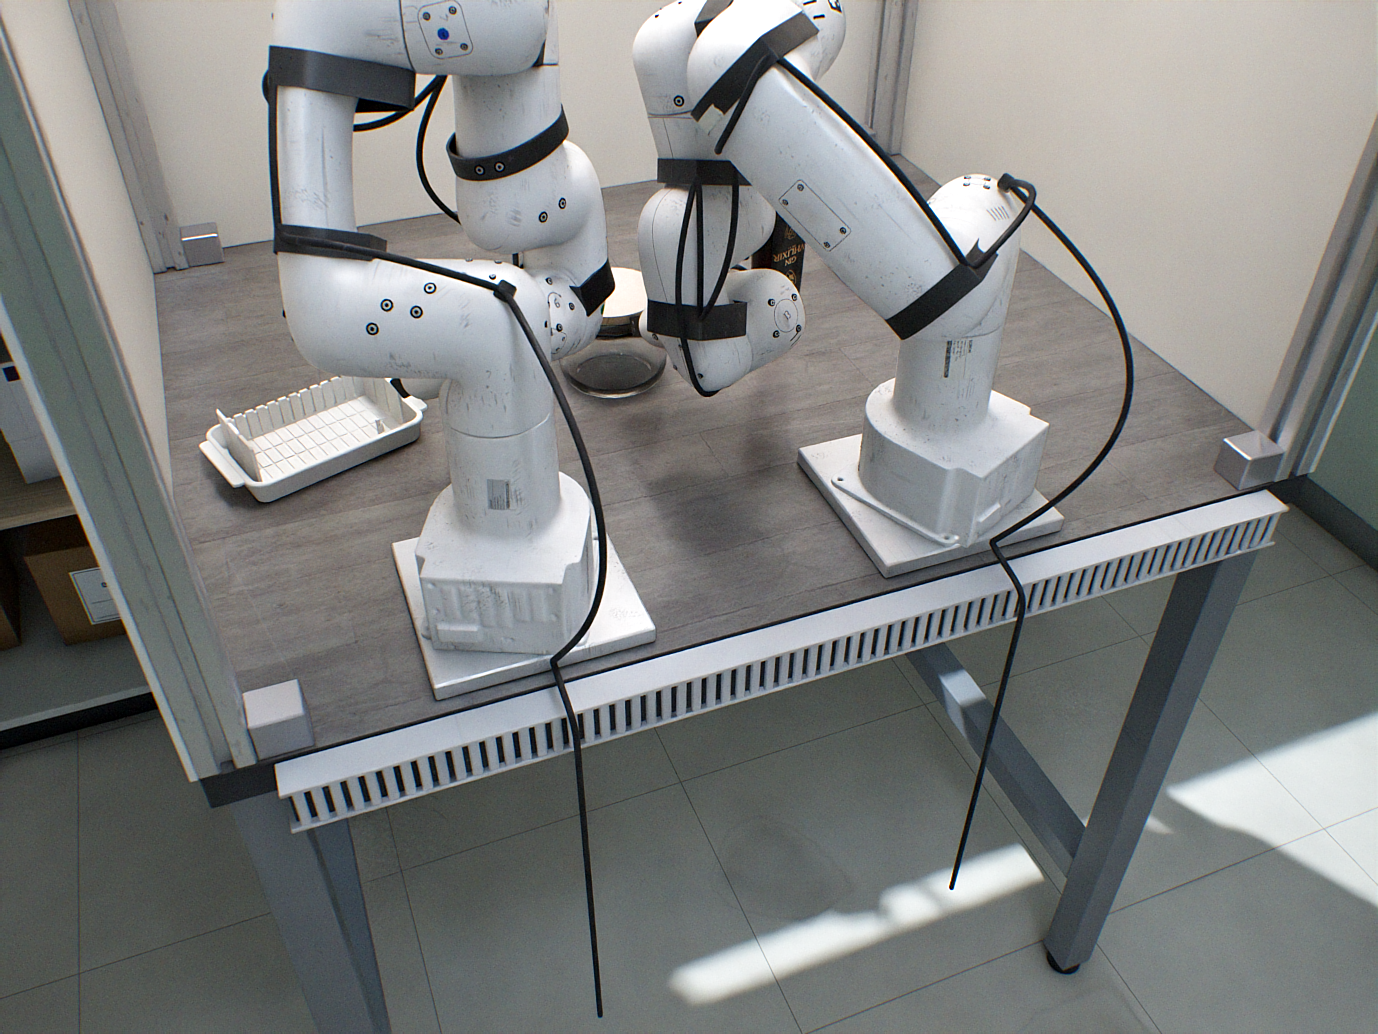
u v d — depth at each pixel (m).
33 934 1.709
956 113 1.513
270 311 1.325
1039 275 1.399
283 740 0.841
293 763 0.848
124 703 2.000
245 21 1.300
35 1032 1.598
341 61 0.758
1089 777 1.933
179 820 1.860
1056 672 2.110
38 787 1.907
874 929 1.722
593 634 0.921
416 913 1.738
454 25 0.750
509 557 0.876
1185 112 1.150
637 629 0.925
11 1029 1.601
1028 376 1.233
